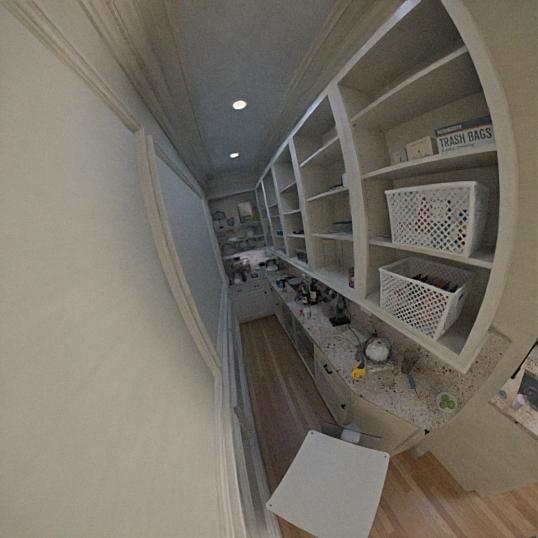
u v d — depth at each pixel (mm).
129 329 334
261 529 278
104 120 256
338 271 1261
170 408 360
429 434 540
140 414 244
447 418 373
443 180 429
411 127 451
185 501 168
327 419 1225
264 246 3287
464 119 229
